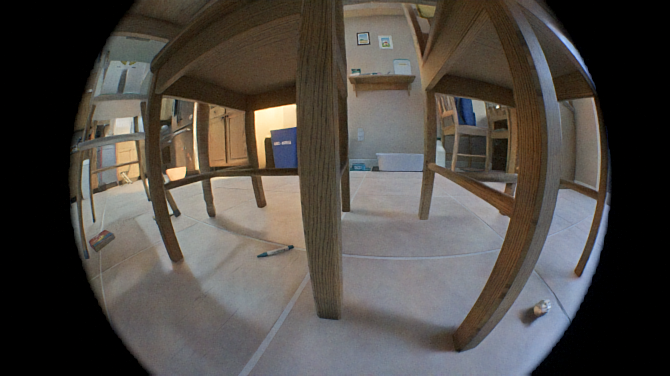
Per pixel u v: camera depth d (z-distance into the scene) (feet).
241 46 0.738
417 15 4.589
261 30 0.455
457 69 1.024
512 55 0.175
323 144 0.455
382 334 0.487
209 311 0.491
